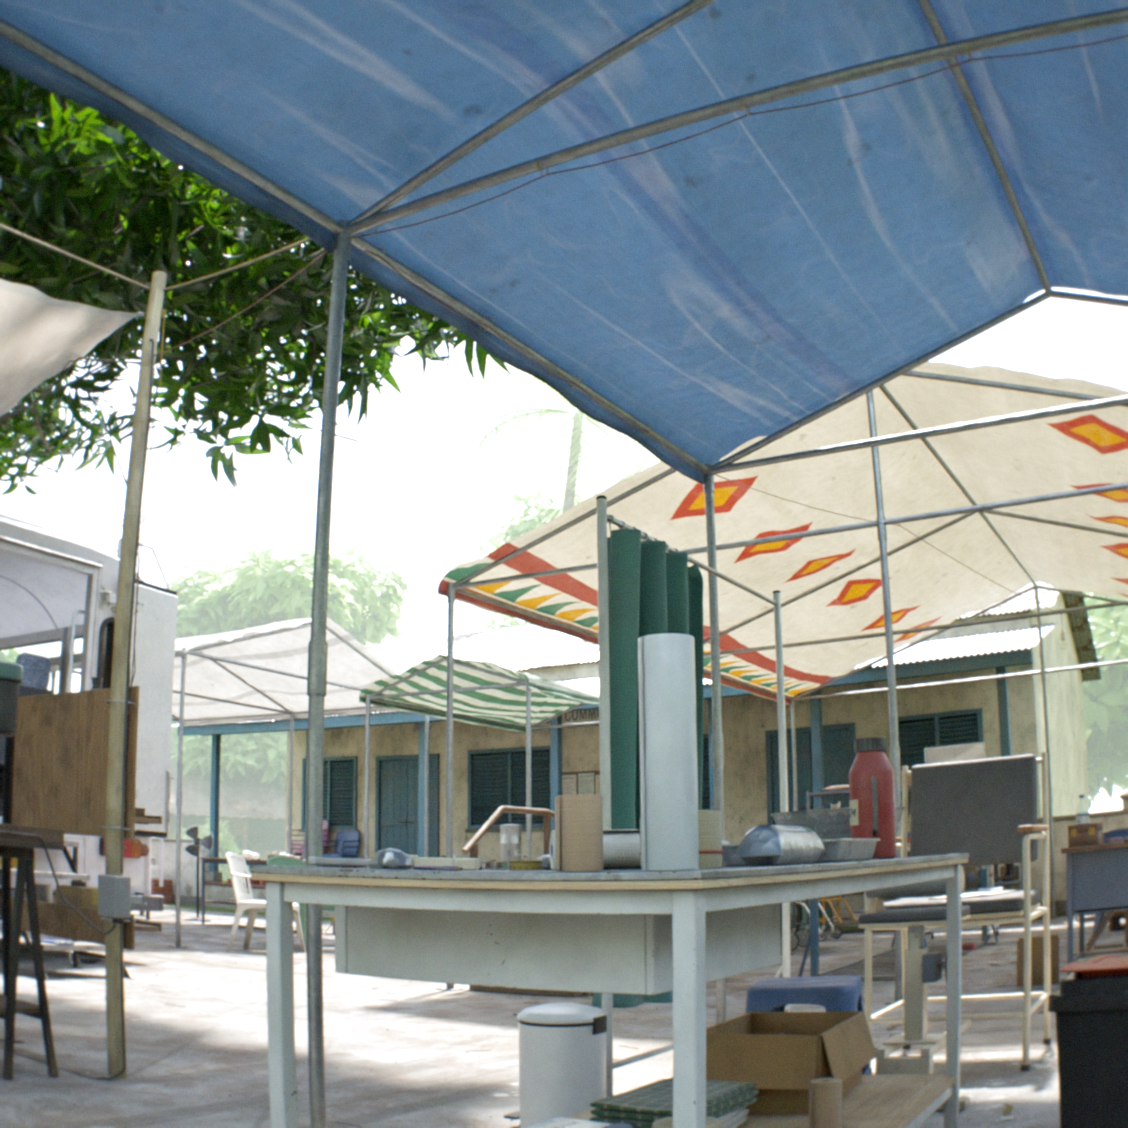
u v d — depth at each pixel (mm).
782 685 4989
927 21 3152
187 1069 3816
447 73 2961
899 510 8812
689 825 1471
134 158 5334
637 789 3776
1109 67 2967
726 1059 2231
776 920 1854
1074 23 2338
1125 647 22516
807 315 4404
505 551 7568
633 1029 5276
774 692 12529
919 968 3353
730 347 4493
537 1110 3024
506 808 7724
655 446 5170
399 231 3507
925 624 11828
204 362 6644
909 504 8775
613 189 3528
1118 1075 2150
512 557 7530
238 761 27966
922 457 8079
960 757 9920
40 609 8931
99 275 5659
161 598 8292
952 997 2454
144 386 4098
